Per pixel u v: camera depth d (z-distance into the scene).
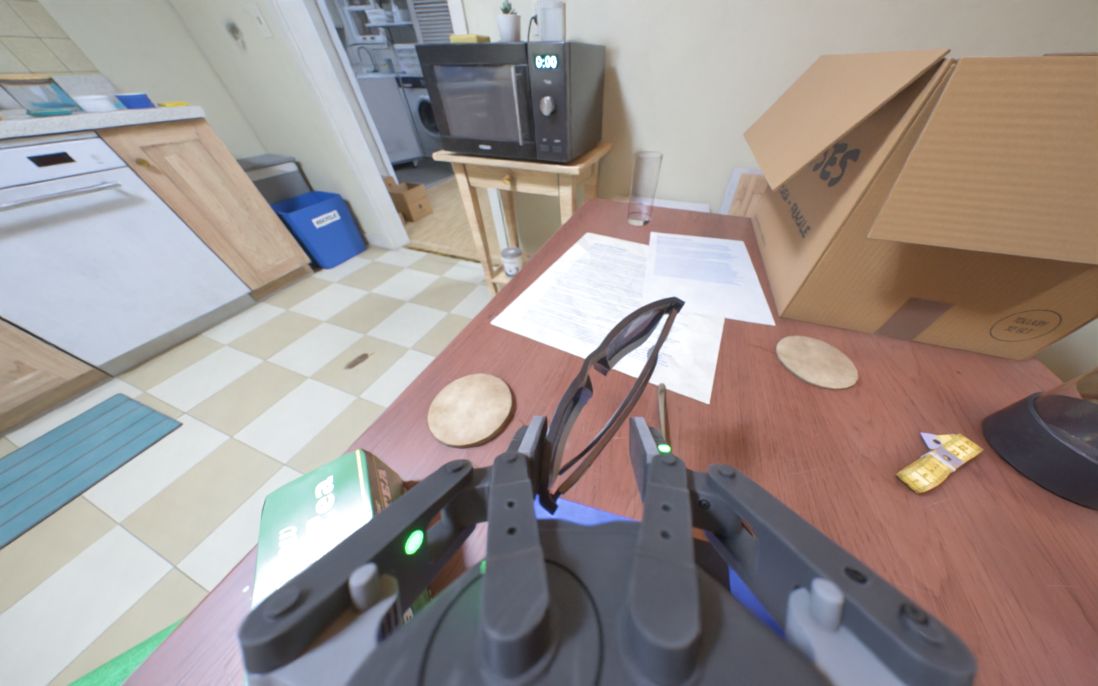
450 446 0.301
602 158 1.272
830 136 0.316
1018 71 0.235
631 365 0.383
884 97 0.278
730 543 0.092
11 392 1.064
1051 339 0.360
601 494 0.269
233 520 0.895
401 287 1.819
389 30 3.923
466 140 0.976
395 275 1.922
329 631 0.058
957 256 0.334
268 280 1.678
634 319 0.167
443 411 0.323
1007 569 0.229
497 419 0.315
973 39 0.767
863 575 0.062
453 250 2.175
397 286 1.827
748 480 0.093
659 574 0.055
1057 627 0.205
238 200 1.490
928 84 0.263
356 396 1.228
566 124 0.841
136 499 0.938
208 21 1.486
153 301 1.307
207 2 1.422
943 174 0.270
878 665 0.052
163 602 0.759
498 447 0.303
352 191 1.940
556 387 0.358
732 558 0.088
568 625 0.054
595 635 0.052
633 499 0.266
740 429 0.317
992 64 0.238
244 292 1.585
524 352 0.401
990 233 0.276
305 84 1.533
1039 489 0.272
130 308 1.254
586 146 1.026
